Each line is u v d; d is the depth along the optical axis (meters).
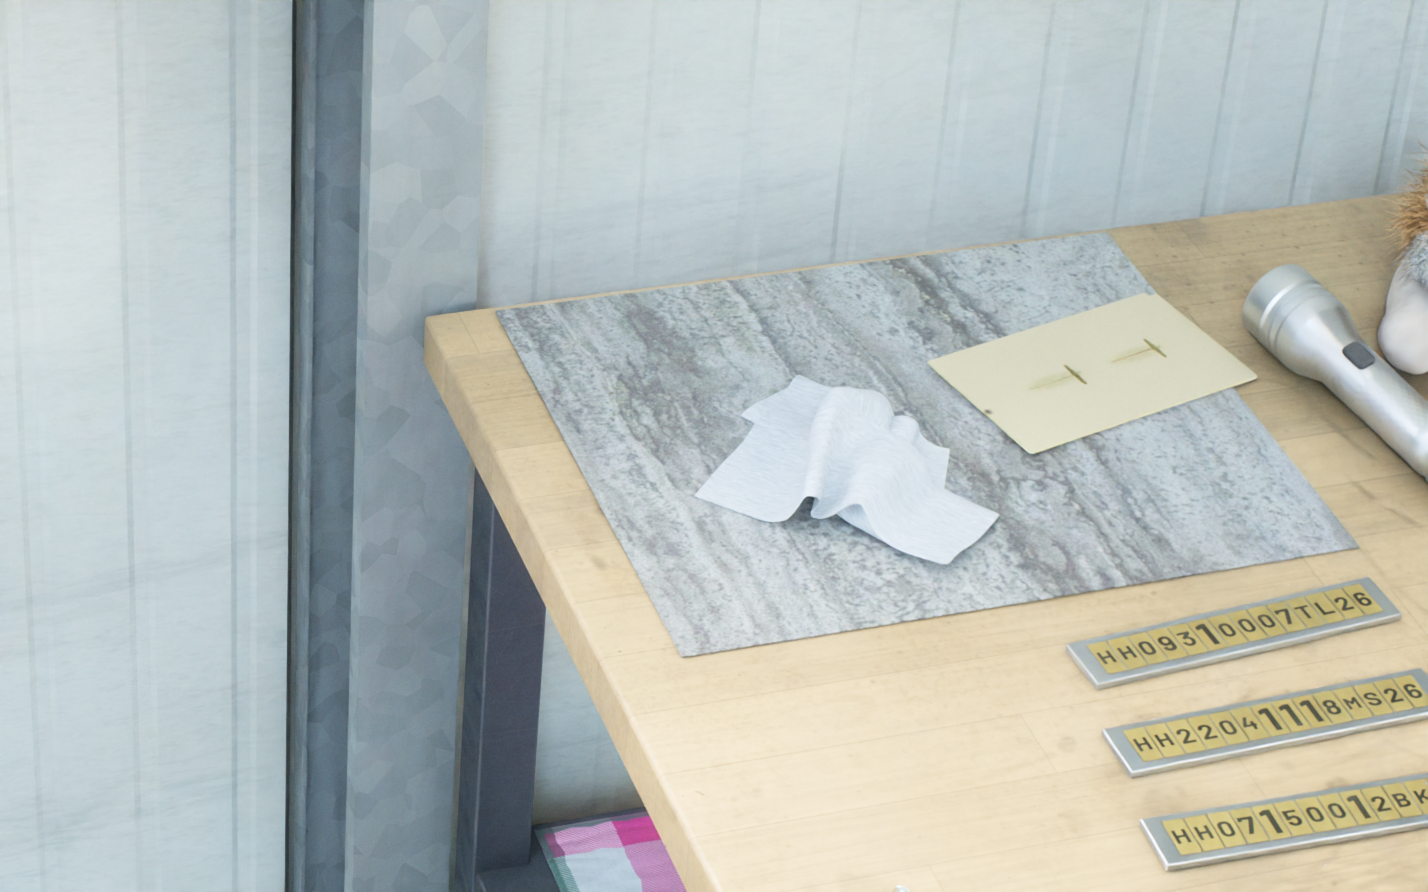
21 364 1.934
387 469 1.859
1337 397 1.733
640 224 1.978
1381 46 2.028
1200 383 1.735
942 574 1.611
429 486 1.873
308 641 2.077
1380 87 2.047
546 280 1.986
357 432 1.856
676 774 1.498
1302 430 1.709
